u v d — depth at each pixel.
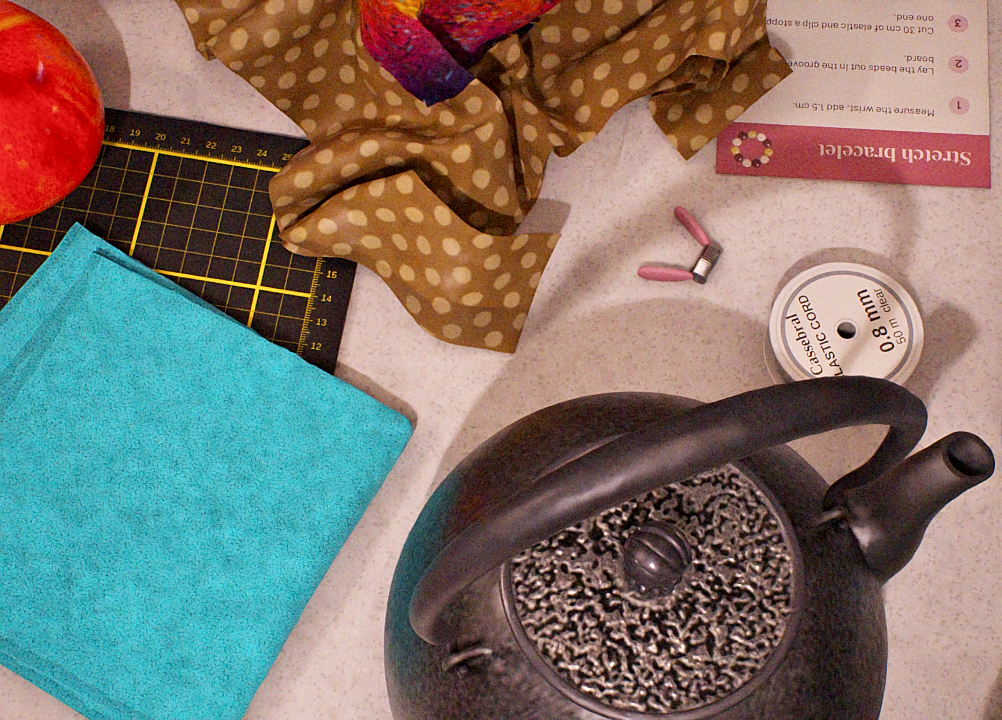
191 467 0.751
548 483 0.515
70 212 0.800
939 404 0.776
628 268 0.796
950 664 0.739
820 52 0.831
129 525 0.742
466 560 0.527
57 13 0.836
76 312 0.773
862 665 0.639
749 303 0.791
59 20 0.835
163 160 0.808
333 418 0.756
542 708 0.613
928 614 0.746
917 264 0.797
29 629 0.728
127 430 0.756
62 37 0.771
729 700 0.605
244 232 0.797
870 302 0.770
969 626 0.744
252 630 0.726
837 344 0.764
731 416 0.514
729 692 0.606
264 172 0.807
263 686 0.734
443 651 0.634
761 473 0.640
